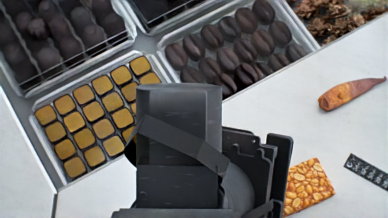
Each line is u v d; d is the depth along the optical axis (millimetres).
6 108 795
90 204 751
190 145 458
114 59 984
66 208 749
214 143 491
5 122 788
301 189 742
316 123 788
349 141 780
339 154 774
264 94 803
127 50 990
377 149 776
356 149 776
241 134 581
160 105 463
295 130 785
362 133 784
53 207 750
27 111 953
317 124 788
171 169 466
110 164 769
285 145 587
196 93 469
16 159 771
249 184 572
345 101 790
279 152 590
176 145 456
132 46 993
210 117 485
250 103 798
